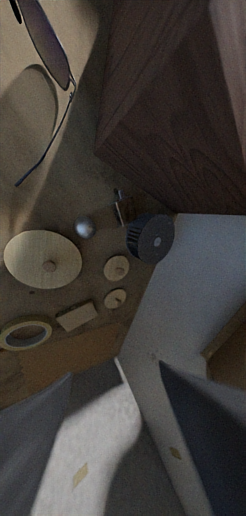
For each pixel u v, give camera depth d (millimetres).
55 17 127
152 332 456
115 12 134
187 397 54
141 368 504
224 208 230
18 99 138
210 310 294
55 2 123
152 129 118
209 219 301
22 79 134
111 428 439
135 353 541
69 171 191
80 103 164
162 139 125
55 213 208
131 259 358
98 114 176
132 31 103
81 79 154
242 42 69
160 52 75
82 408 463
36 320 267
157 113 102
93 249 278
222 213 255
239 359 162
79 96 160
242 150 111
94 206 235
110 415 469
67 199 207
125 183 245
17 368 330
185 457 338
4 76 127
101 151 180
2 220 178
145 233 261
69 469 344
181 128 108
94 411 466
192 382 52
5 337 245
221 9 56
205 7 53
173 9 68
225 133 100
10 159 155
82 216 214
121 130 131
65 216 217
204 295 307
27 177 171
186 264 349
